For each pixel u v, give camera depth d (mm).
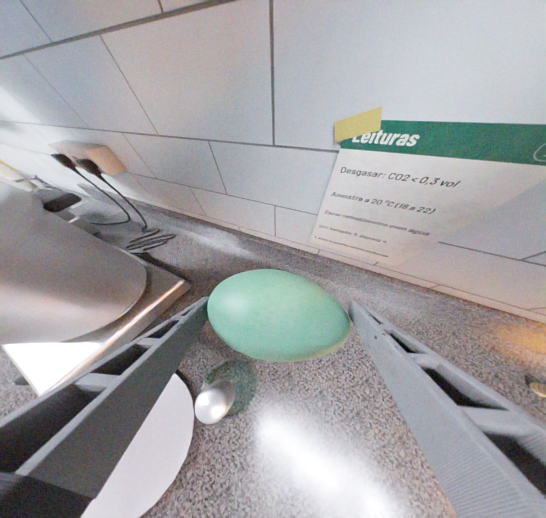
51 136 414
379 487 195
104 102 241
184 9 125
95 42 174
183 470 211
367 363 274
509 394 240
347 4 95
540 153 109
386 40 100
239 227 392
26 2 170
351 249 278
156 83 183
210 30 129
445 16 86
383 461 207
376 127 133
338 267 316
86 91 238
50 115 333
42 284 180
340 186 190
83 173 548
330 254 322
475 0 80
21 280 166
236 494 197
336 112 138
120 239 521
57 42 193
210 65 148
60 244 195
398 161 146
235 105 167
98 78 210
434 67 100
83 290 218
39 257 175
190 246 482
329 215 235
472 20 84
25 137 497
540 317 230
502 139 111
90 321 245
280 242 368
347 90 125
